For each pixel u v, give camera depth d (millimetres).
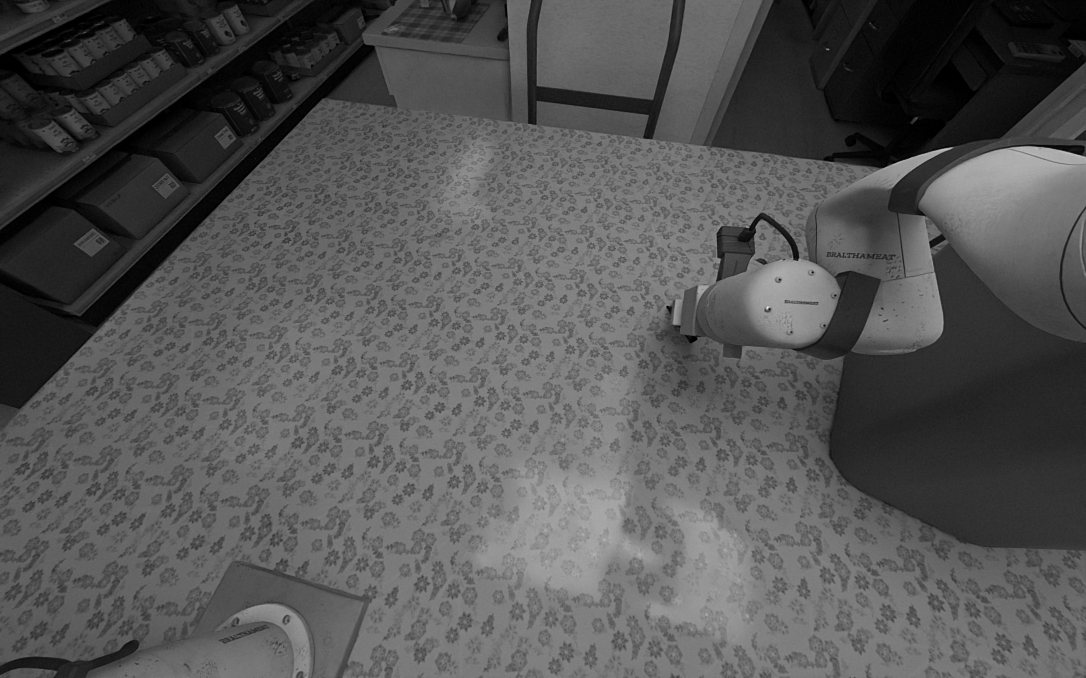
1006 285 178
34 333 1476
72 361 593
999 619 418
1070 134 960
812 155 2285
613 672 398
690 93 1089
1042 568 443
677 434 527
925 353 414
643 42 1014
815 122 2466
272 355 596
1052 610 422
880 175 249
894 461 417
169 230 1872
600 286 664
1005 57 1358
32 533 469
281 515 477
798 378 570
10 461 514
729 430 530
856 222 289
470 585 438
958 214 198
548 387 565
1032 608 423
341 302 649
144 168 1704
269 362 590
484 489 492
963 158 208
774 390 560
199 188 1933
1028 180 183
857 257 291
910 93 1701
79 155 1492
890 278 281
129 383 573
